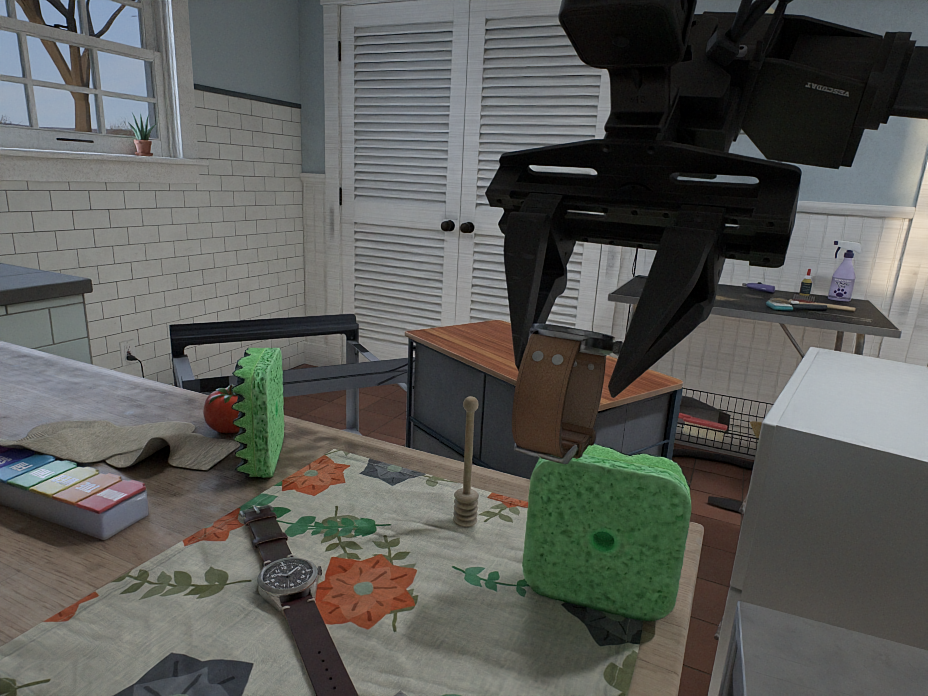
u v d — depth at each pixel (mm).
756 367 2701
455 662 355
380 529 483
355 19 3154
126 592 398
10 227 2183
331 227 3496
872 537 1102
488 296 3207
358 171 3386
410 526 490
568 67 2779
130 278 2642
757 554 1229
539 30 2788
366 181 3370
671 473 375
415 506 520
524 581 430
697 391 2836
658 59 261
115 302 2597
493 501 534
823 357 1662
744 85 325
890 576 1097
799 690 495
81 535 458
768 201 263
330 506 513
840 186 2414
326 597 403
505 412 1297
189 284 2930
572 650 369
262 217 3294
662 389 1220
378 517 500
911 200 2327
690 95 302
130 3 2536
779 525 1193
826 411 1246
